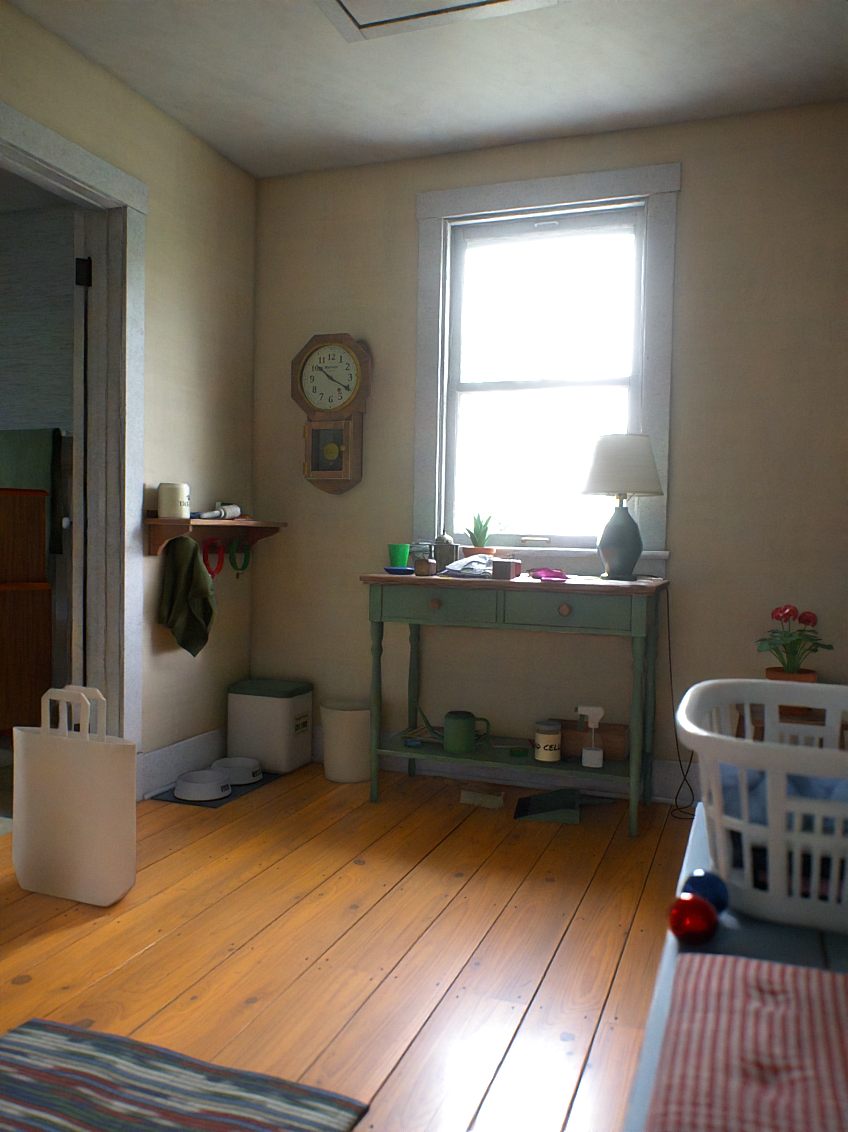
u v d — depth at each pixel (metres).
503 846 2.768
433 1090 1.549
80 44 2.744
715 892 1.144
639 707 2.851
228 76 2.920
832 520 3.047
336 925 2.189
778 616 2.912
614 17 2.544
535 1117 1.483
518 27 2.604
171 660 3.330
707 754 1.151
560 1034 1.731
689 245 3.178
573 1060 1.646
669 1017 0.869
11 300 4.243
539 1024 1.765
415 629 3.503
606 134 3.265
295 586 3.768
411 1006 1.822
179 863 2.573
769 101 3.014
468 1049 1.674
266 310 3.773
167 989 1.870
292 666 3.786
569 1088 1.562
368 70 2.864
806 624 2.874
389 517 3.610
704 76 2.859
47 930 2.132
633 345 3.334
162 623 3.227
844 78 2.854
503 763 3.018
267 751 3.543
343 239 3.640
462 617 3.044
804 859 1.207
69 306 4.127
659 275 3.200
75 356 3.048
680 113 3.112
